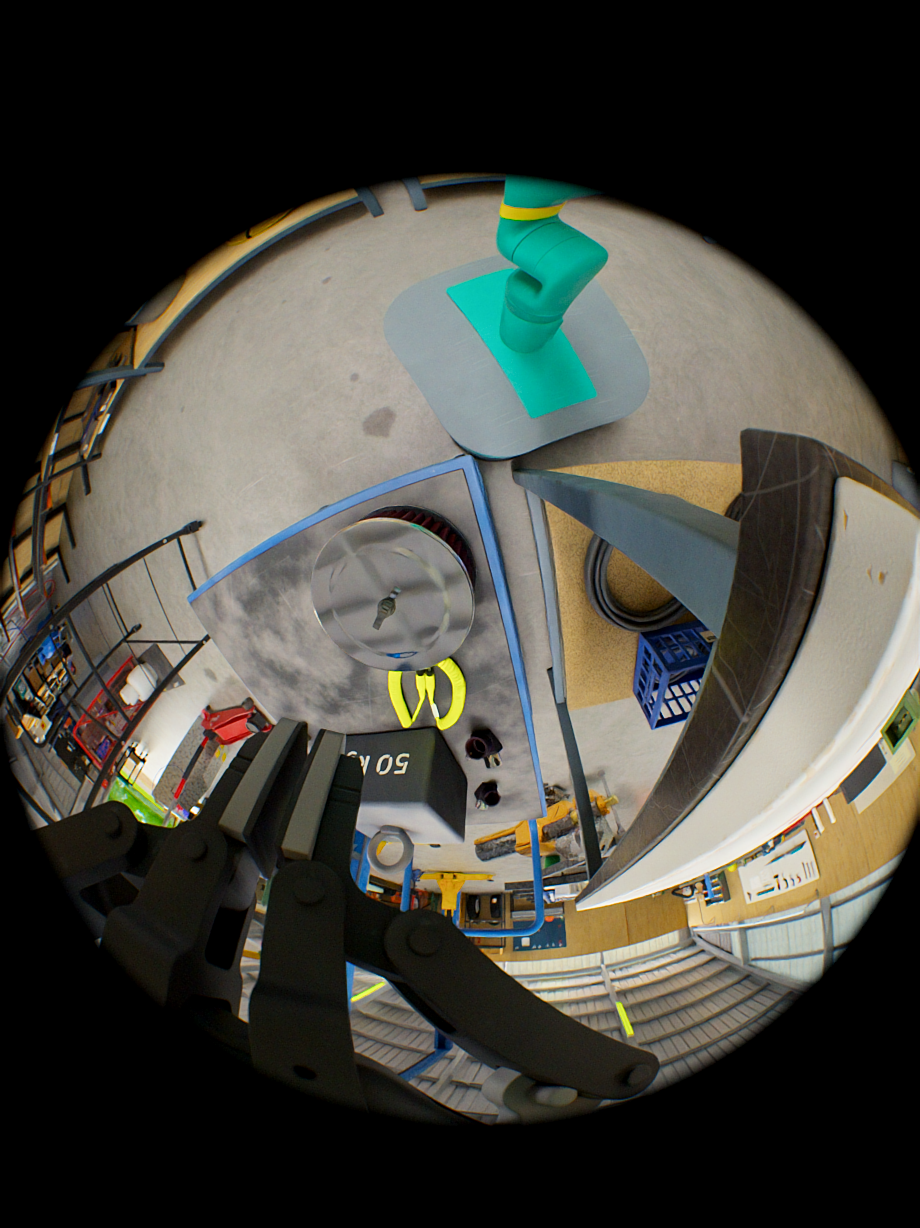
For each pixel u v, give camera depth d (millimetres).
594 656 854
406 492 261
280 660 406
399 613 261
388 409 612
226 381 432
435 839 465
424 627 270
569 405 390
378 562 231
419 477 257
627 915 5214
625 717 1376
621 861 135
